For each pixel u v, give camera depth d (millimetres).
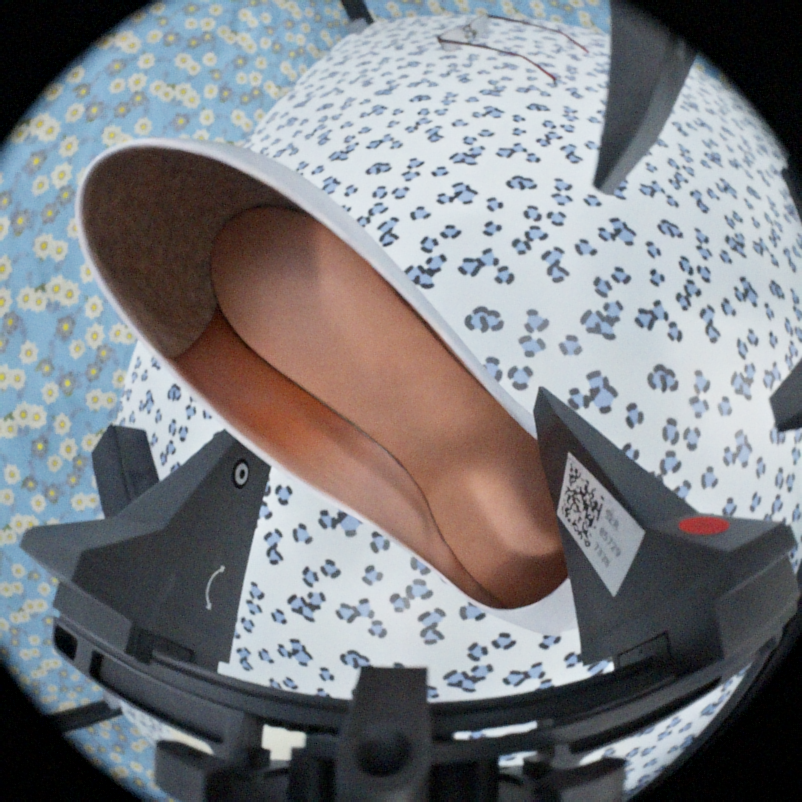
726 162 147
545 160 205
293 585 212
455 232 217
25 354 181
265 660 209
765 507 120
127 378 308
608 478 63
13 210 114
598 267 184
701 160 159
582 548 73
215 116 267
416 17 310
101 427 290
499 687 160
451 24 280
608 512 62
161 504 62
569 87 208
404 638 184
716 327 152
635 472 63
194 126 252
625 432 167
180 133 243
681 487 150
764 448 128
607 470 64
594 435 76
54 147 120
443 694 169
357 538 204
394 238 230
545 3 195
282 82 315
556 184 200
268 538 223
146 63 143
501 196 211
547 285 193
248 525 89
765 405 131
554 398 92
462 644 174
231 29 191
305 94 315
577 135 200
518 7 227
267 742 172
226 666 219
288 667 203
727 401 145
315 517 215
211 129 274
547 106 212
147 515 59
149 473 257
